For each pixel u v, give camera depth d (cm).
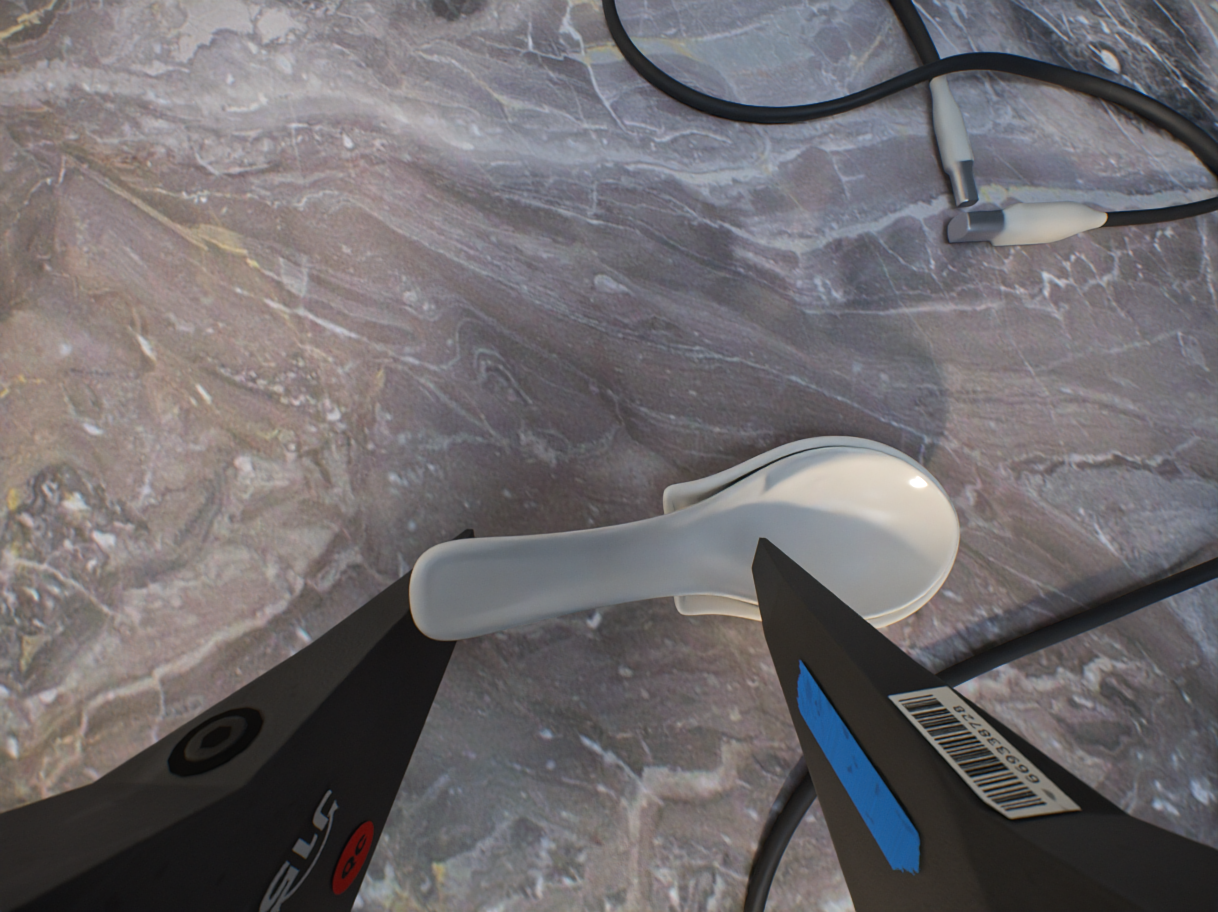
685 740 11.8
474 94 14.6
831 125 14.9
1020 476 13.2
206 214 13.7
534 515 12.6
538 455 12.8
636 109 14.7
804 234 14.2
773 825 11.5
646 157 14.5
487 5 15.2
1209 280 14.4
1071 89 15.4
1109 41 15.8
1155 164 15.0
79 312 13.1
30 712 11.4
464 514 12.5
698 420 13.1
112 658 11.6
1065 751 12.0
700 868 11.3
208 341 13.0
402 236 13.8
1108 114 15.3
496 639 12.0
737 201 14.3
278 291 13.4
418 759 11.5
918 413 13.4
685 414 13.2
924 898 5.3
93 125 14.0
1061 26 15.8
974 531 12.9
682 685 12.0
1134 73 15.6
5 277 13.2
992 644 12.4
